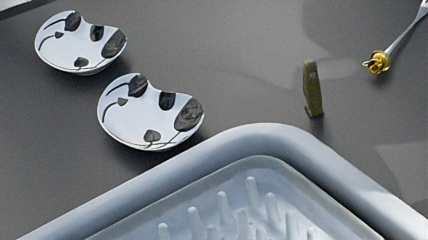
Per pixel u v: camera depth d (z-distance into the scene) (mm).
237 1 1132
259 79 1001
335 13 1075
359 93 953
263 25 1081
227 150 812
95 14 1165
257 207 785
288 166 787
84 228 768
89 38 1110
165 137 942
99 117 963
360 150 885
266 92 981
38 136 988
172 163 800
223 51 1054
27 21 1180
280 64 1016
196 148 810
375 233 711
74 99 1030
